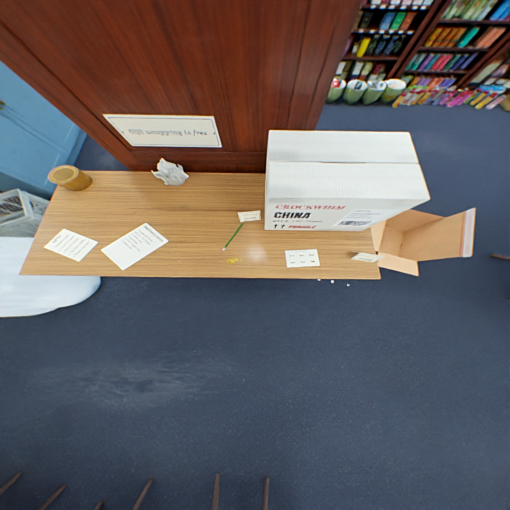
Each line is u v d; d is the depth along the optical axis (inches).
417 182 13.42
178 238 21.25
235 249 20.90
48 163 57.92
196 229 21.64
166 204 22.67
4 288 33.83
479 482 40.66
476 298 53.34
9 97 48.67
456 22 59.38
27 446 41.82
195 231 21.56
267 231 21.65
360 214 16.18
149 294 52.76
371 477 40.74
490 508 39.35
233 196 23.13
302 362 47.71
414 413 44.51
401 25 60.46
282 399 45.13
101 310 51.25
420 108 78.36
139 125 17.38
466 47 66.19
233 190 23.42
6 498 39.08
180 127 17.56
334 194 13.02
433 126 75.07
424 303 52.75
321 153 14.19
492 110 78.42
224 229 21.67
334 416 44.16
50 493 39.40
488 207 63.13
